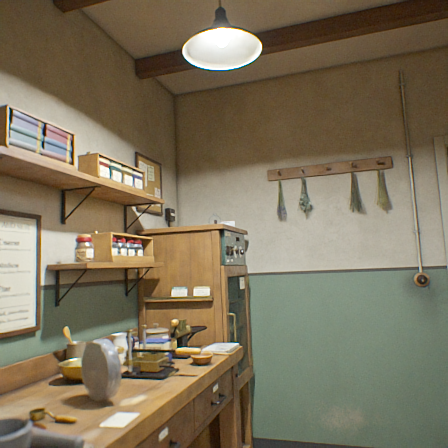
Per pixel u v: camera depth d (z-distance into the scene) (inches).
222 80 123.98
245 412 109.92
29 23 73.00
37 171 63.02
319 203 115.61
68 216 76.59
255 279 119.12
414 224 107.49
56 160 64.92
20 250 66.31
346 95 116.19
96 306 85.08
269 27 97.50
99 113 91.66
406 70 111.82
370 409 106.42
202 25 95.63
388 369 106.03
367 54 111.97
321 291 113.08
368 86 114.55
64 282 76.43
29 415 48.74
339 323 110.82
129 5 87.43
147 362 66.43
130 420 47.13
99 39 94.01
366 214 111.43
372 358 107.45
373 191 111.45
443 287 103.94
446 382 101.71
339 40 104.39
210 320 94.65
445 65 108.88
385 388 105.81
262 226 120.05
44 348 70.31
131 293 98.58
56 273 73.91
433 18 88.91
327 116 117.28
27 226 68.12
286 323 115.17
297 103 120.37
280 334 115.39
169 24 94.74
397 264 107.83
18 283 65.40
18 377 63.28
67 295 76.87
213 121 128.12
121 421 46.94
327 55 111.65
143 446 49.80
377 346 107.36
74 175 66.76
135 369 69.81
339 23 93.39
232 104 126.70
